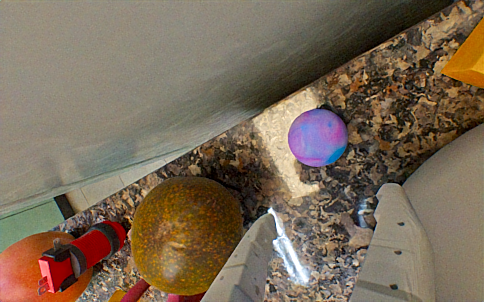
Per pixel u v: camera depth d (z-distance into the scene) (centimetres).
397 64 15.4
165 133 31.1
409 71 15.3
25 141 14.3
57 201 156.1
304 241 19.6
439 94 15.0
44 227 138.6
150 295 26.3
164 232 13.5
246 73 23.1
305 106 17.7
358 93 16.4
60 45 8.6
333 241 18.8
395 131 16.1
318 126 14.4
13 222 128.5
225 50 15.8
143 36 10.4
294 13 15.6
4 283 21.8
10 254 23.3
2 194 22.0
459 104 14.8
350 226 18.2
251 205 20.5
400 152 16.3
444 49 14.5
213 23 12.1
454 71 13.8
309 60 31.4
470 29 14.0
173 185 15.3
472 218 9.0
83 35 8.7
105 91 13.3
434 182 11.6
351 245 18.4
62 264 20.3
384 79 15.8
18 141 13.9
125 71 12.3
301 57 27.8
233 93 28.3
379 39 43.3
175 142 42.0
